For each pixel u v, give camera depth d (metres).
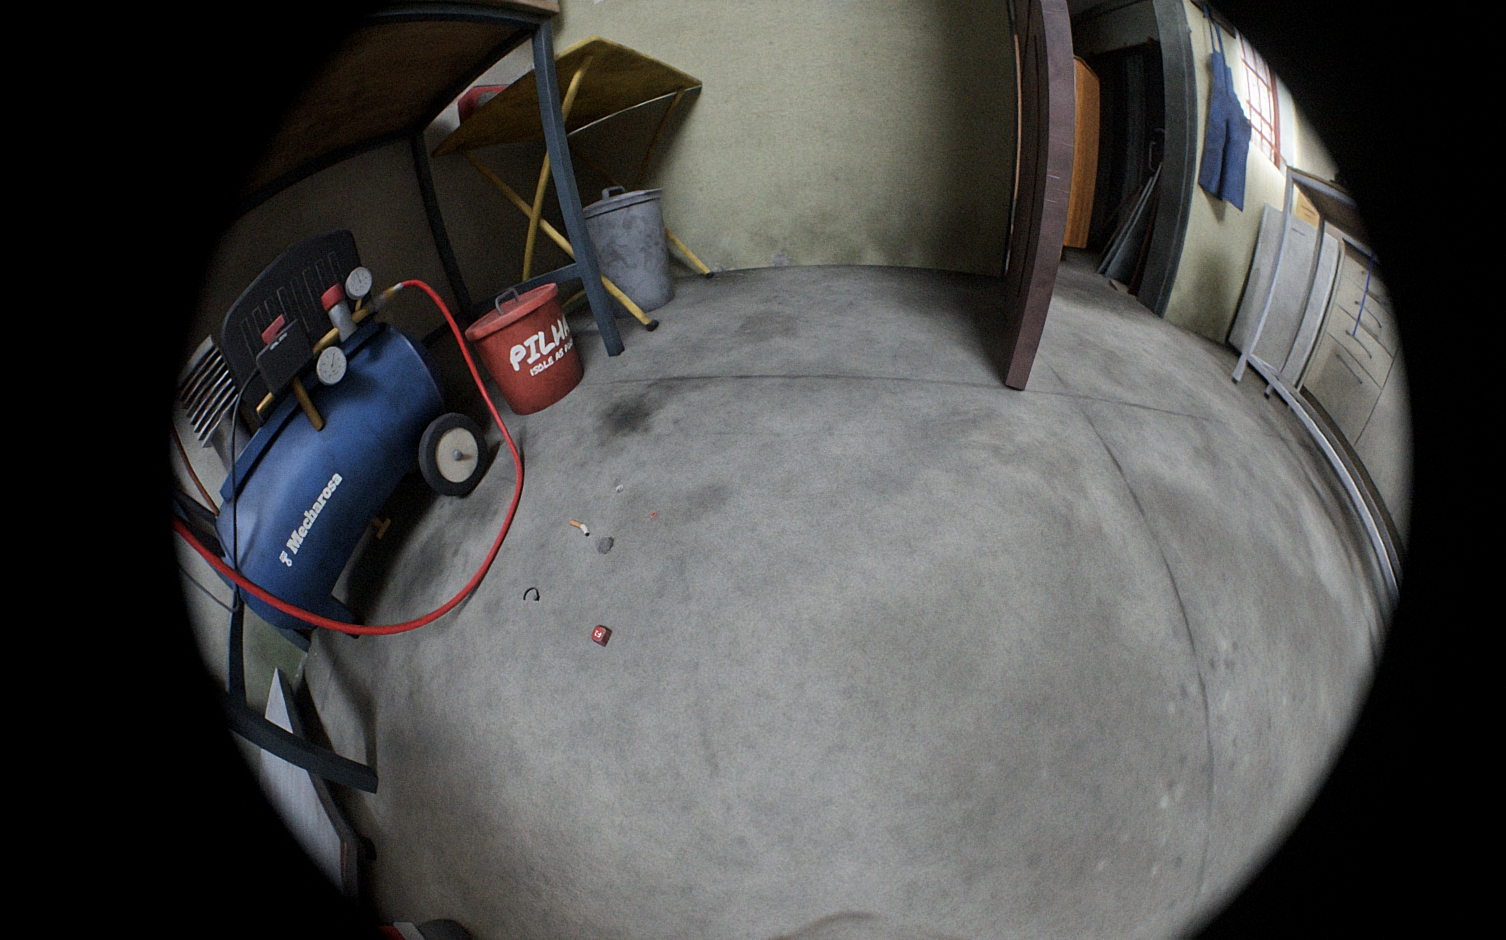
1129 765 0.128
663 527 0.369
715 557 0.338
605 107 0.619
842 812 0.169
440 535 0.372
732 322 0.766
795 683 0.247
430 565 0.332
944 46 0.472
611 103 0.604
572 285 1.087
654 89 0.597
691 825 0.162
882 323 0.703
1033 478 0.371
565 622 0.288
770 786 0.188
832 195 0.935
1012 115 0.591
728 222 1.039
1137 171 1.205
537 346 0.519
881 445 0.433
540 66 0.234
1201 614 0.192
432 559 0.339
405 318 0.466
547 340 0.534
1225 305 0.664
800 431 0.465
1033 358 0.447
